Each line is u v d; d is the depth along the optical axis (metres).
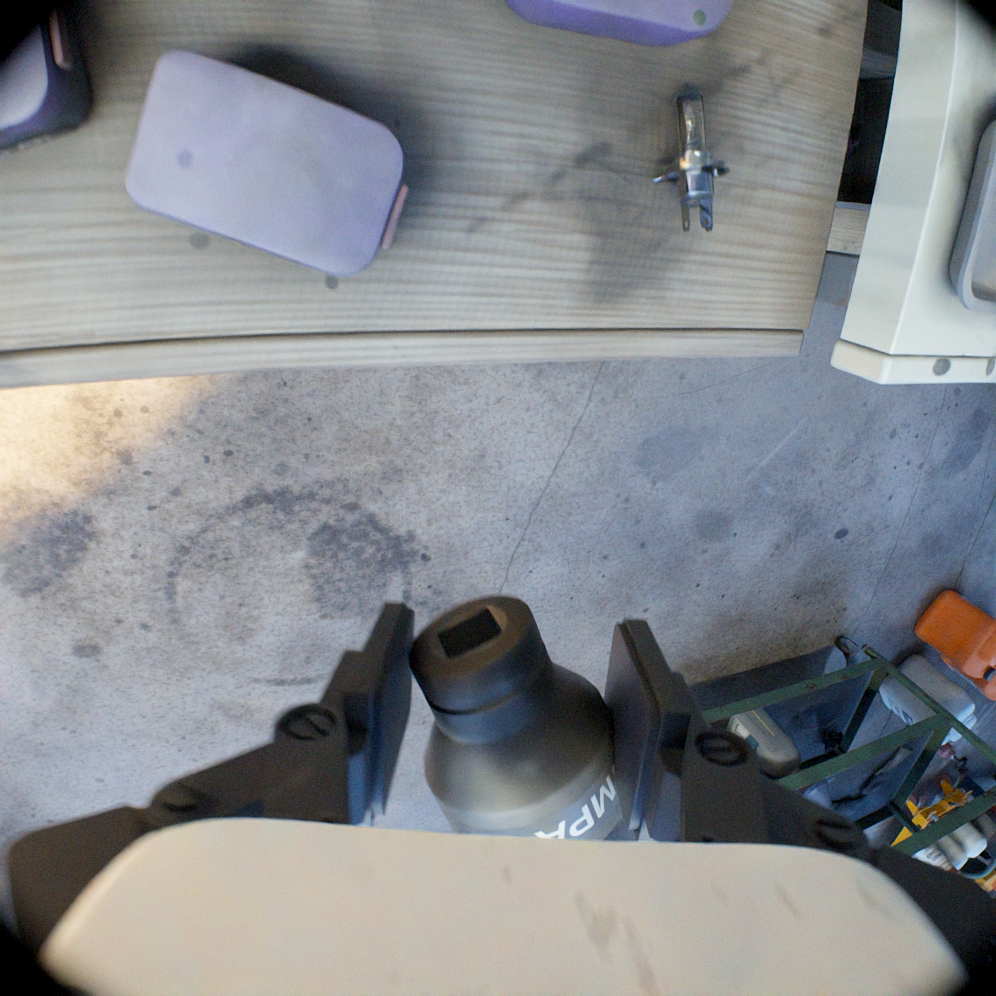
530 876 0.062
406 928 0.053
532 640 0.121
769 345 0.456
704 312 0.423
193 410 1.183
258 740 1.626
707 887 0.061
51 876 0.066
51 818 1.511
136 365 0.316
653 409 1.565
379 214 0.266
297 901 0.055
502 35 0.301
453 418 1.386
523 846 0.067
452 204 0.335
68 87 0.219
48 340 0.294
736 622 2.107
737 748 0.100
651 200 0.372
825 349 1.673
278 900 0.055
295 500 1.347
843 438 1.867
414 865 0.062
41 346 0.294
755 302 0.434
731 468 1.756
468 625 0.133
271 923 0.052
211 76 0.219
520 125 0.326
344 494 1.380
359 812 0.100
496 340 0.381
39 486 1.137
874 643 2.546
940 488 2.194
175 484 1.237
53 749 1.416
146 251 0.293
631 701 0.118
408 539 1.494
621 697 0.127
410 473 1.413
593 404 1.496
